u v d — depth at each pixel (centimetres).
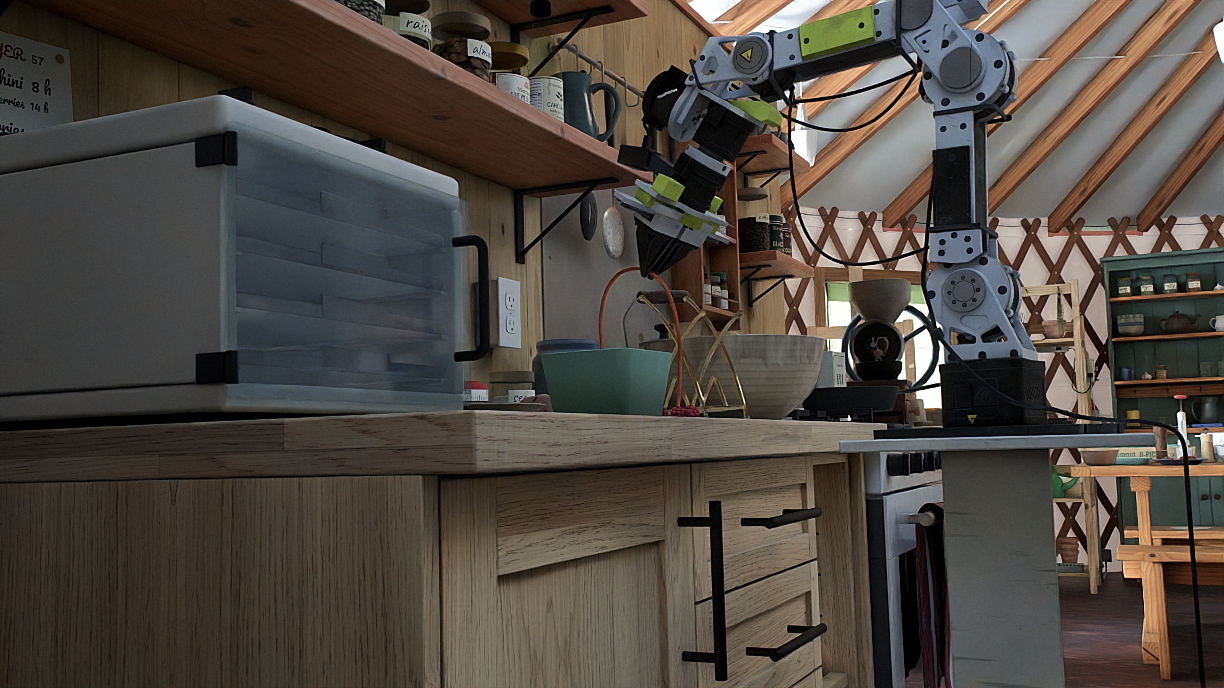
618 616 100.1
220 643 79.3
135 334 87.6
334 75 140.3
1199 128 674.9
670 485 110.4
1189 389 717.7
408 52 135.6
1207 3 578.7
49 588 86.6
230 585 79.2
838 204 698.1
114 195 89.4
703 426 108.2
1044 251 749.3
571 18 203.1
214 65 135.9
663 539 108.7
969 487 113.1
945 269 117.7
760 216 296.1
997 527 112.0
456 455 72.1
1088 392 660.6
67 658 85.3
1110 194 732.4
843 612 180.4
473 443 71.7
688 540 113.8
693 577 115.0
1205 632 510.4
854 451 109.0
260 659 77.7
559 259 218.3
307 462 77.1
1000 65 116.0
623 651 100.6
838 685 174.1
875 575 184.3
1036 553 110.6
